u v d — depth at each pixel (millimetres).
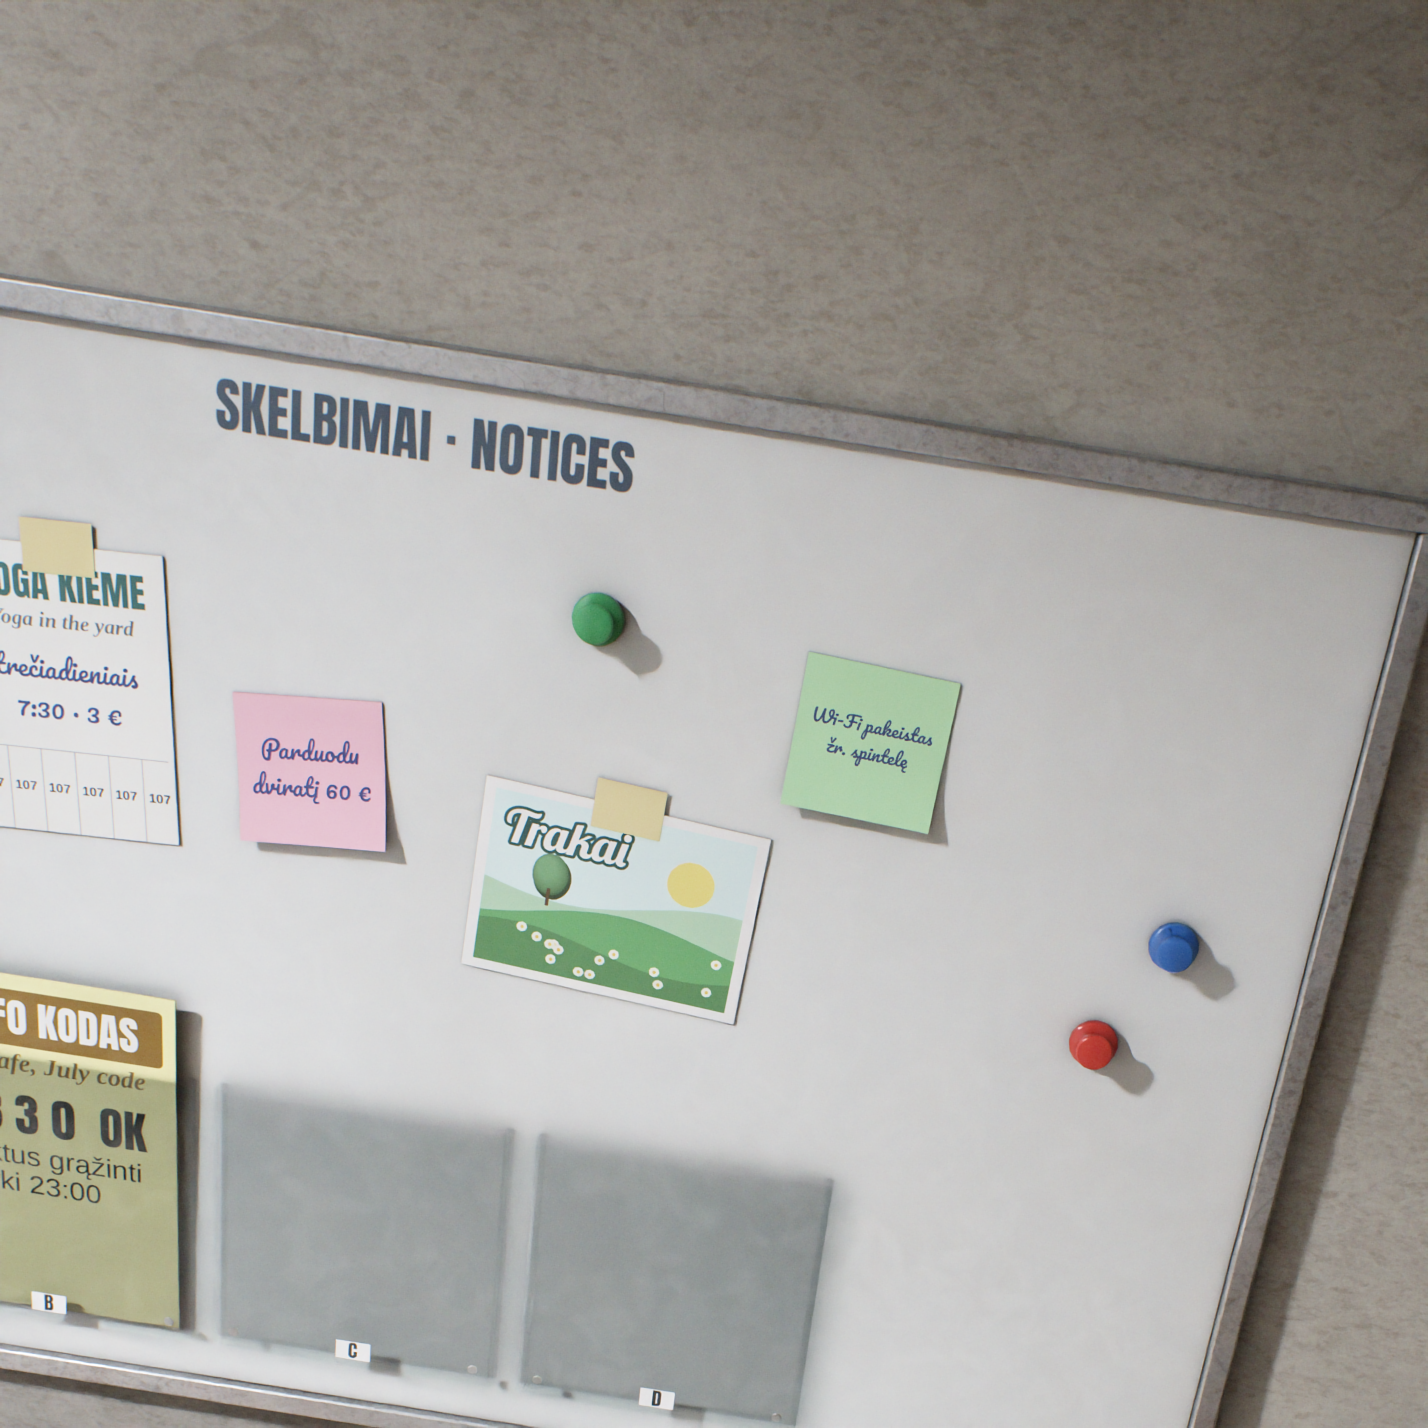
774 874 1080
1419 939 1084
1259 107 920
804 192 948
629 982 1110
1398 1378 1200
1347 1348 1194
